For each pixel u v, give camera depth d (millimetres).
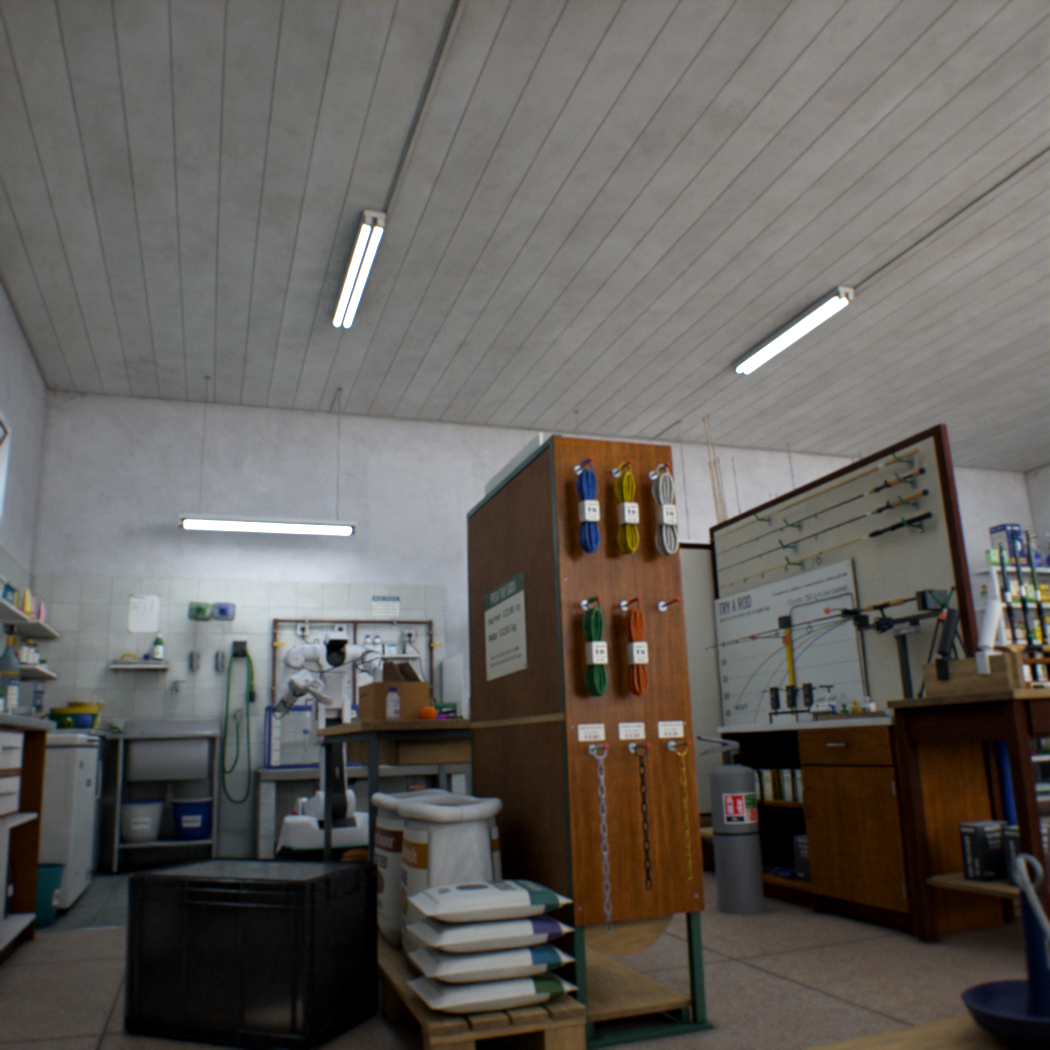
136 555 6458
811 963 2897
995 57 3520
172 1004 2347
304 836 4759
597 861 2308
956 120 3908
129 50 3344
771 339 6065
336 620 6763
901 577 3954
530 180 4286
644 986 2487
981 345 6311
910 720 3237
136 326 5594
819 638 4458
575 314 5681
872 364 6602
